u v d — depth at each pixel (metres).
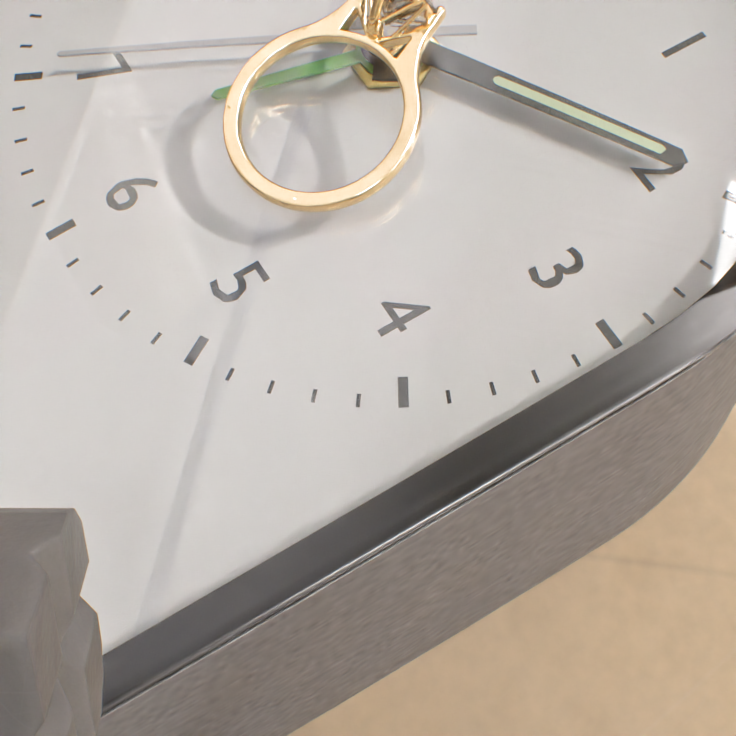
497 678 0.184
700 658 0.184
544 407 0.143
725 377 0.160
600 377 0.144
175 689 0.139
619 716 0.181
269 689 0.158
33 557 0.100
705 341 0.145
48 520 0.103
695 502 0.192
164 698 0.140
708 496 0.193
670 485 0.186
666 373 0.143
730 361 0.155
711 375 0.153
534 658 0.185
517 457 0.141
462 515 0.143
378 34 0.153
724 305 0.146
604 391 0.143
